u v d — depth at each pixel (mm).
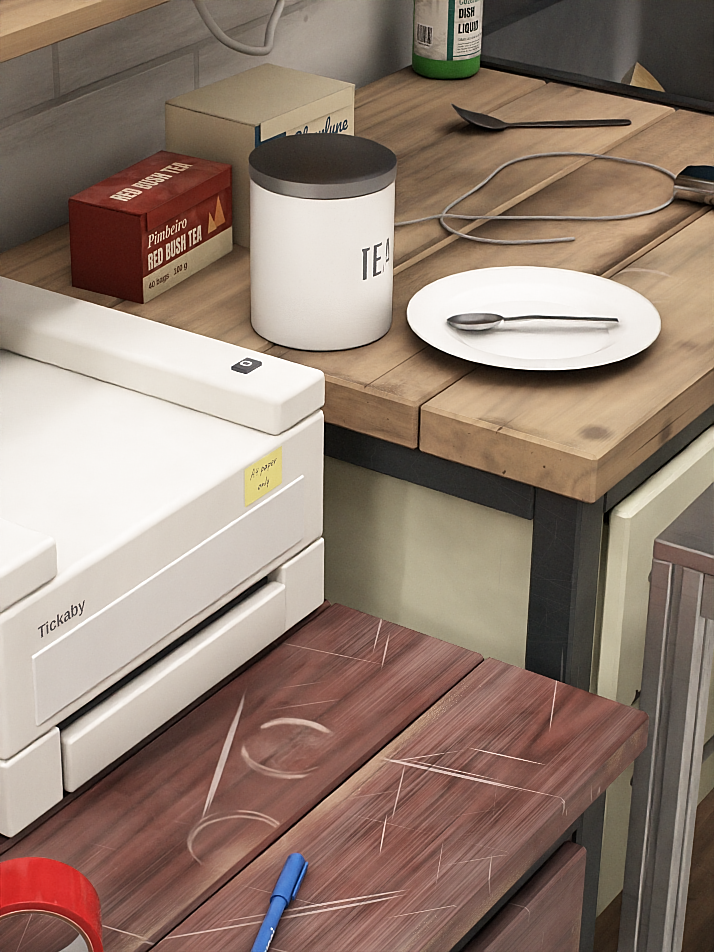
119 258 1818
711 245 1958
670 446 1763
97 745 1495
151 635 1520
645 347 1721
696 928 2323
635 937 1786
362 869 1433
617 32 2761
